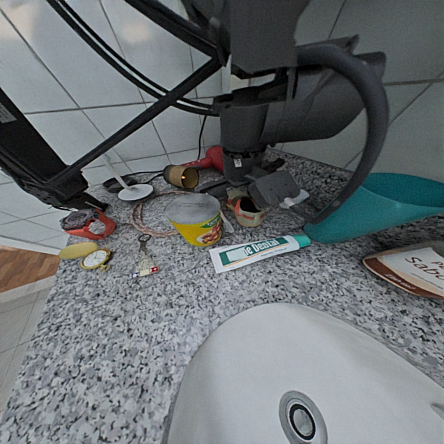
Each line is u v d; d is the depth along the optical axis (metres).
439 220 0.148
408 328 0.134
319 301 0.156
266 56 0.073
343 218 0.152
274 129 0.110
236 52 0.072
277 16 0.062
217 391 0.199
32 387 0.121
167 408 0.109
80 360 0.132
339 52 0.062
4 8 0.187
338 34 0.154
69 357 0.134
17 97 0.250
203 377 0.201
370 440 0.167
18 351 0.701
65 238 0.595
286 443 0.170
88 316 0.159
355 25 0.142
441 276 0.121
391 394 0.176
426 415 0.151
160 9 0.092
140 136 0.377
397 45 0.129
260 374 0.212
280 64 0.075
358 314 0.144
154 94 0.141
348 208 0.142
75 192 0.245
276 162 0.208
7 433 0.105
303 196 0.285
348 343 0.201
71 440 0.101
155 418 0.105
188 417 0.156
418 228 0.165
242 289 0.170
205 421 0.174
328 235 0.186
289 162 0.272
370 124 0.063
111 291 0.179
